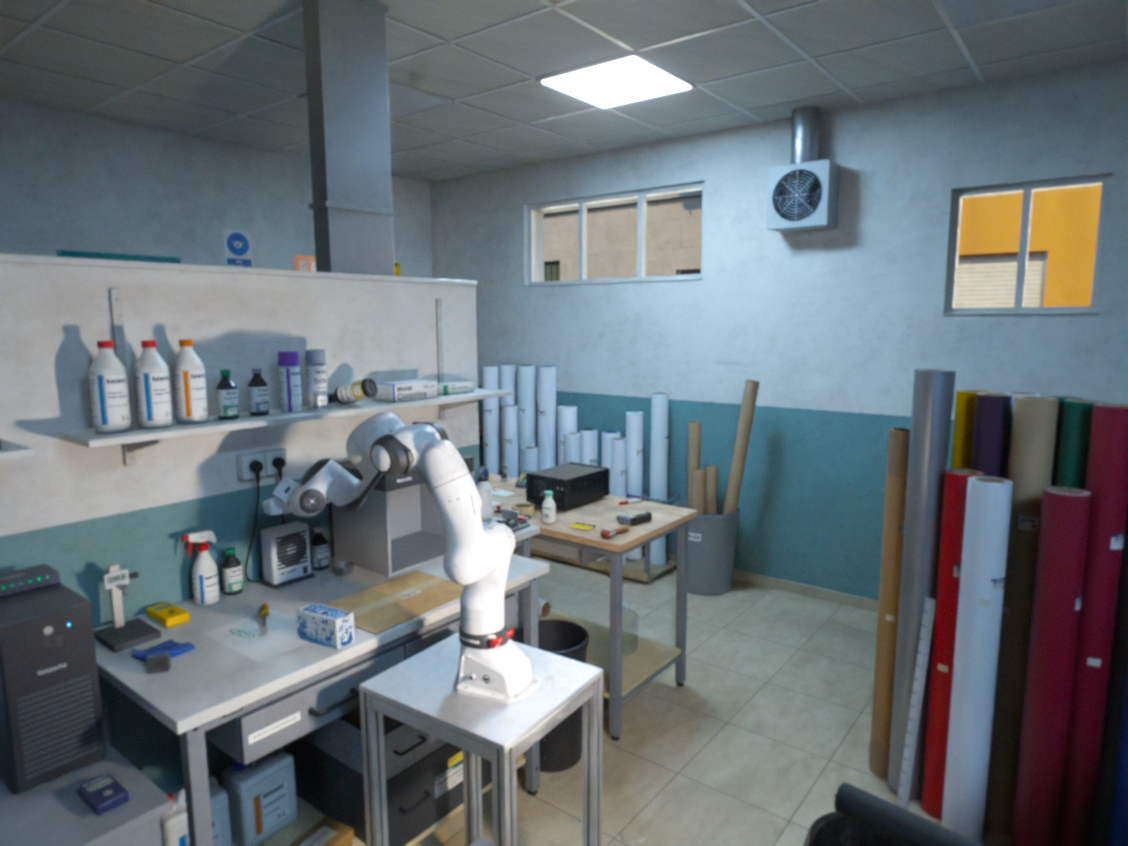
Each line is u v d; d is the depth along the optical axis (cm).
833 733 307.4
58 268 191.1
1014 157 366.4
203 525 227.7
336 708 192.1
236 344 231.5
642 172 499.9
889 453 264.0
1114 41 315.0
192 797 163.4
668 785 273.4
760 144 446.6
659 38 311.3
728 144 459.3
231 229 495.0
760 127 445.3
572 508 341.9
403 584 237.2
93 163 426.4
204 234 481.1
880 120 403.0
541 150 514.0
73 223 420.8
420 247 629.0
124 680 174.8
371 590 232.0
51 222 412.2
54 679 158.5
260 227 511.8
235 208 496.3
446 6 278.9
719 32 305.0
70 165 417.2
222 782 222.6
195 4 276.0
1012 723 240.2
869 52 328.4
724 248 469.0
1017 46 321.3
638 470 508.9
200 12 283.2
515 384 577.4
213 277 223.9
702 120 439.2
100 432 189.0
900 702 262.3
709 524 451.8
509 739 155.8
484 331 610.8
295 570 240.2
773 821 253.5
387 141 283.5
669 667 366.7
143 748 218.6
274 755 231.3
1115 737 222.6
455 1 274.5
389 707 174.1
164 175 458.2
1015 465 232.2
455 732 162.0
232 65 341.8
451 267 626.6
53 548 195.4
